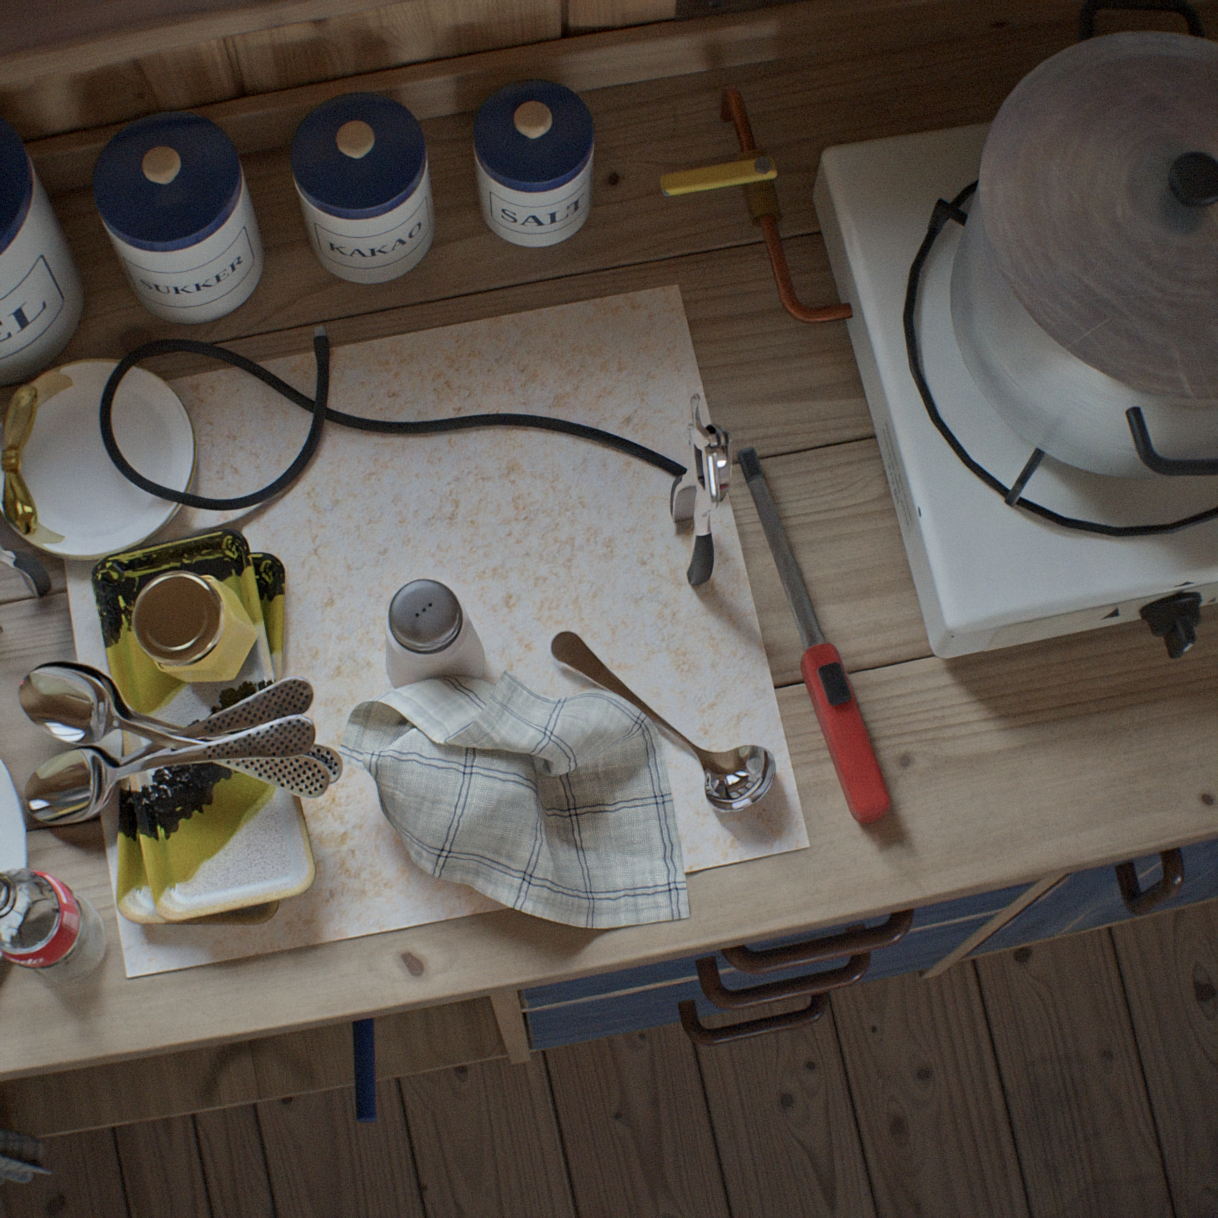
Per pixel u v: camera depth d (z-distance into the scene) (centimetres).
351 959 124.6
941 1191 205.8
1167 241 109.4
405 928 125.1
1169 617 124.9
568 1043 198.6
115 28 111.0
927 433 125.9
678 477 126.0
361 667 129.5
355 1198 205.1
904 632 130.6
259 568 130.1
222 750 120.9
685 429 134.0
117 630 127.1
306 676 129.3
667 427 134.0
